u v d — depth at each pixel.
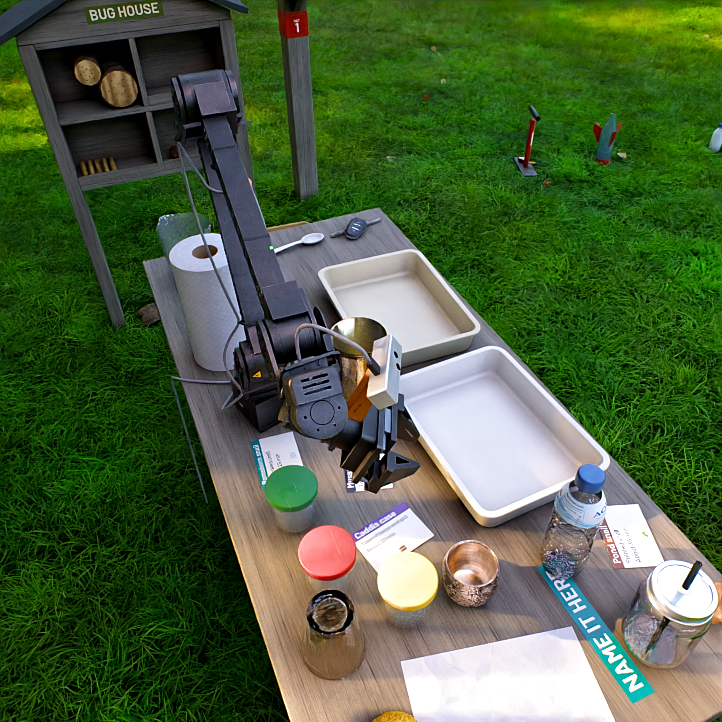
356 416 0.749
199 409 1.171
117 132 2.245
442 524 0.981
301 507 0.919
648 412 2.101
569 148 3.642
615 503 1.003
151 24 1.936
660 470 1.957
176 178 3.497
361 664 0.827
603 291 2.656
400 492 1.026
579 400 2.206
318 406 0.688
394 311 1.370
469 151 3.679
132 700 1.489
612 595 0.891
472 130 3.928
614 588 0.898
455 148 3.740
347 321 1.083
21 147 3.840
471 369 1.203
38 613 1.673
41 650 1.595
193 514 1.887
